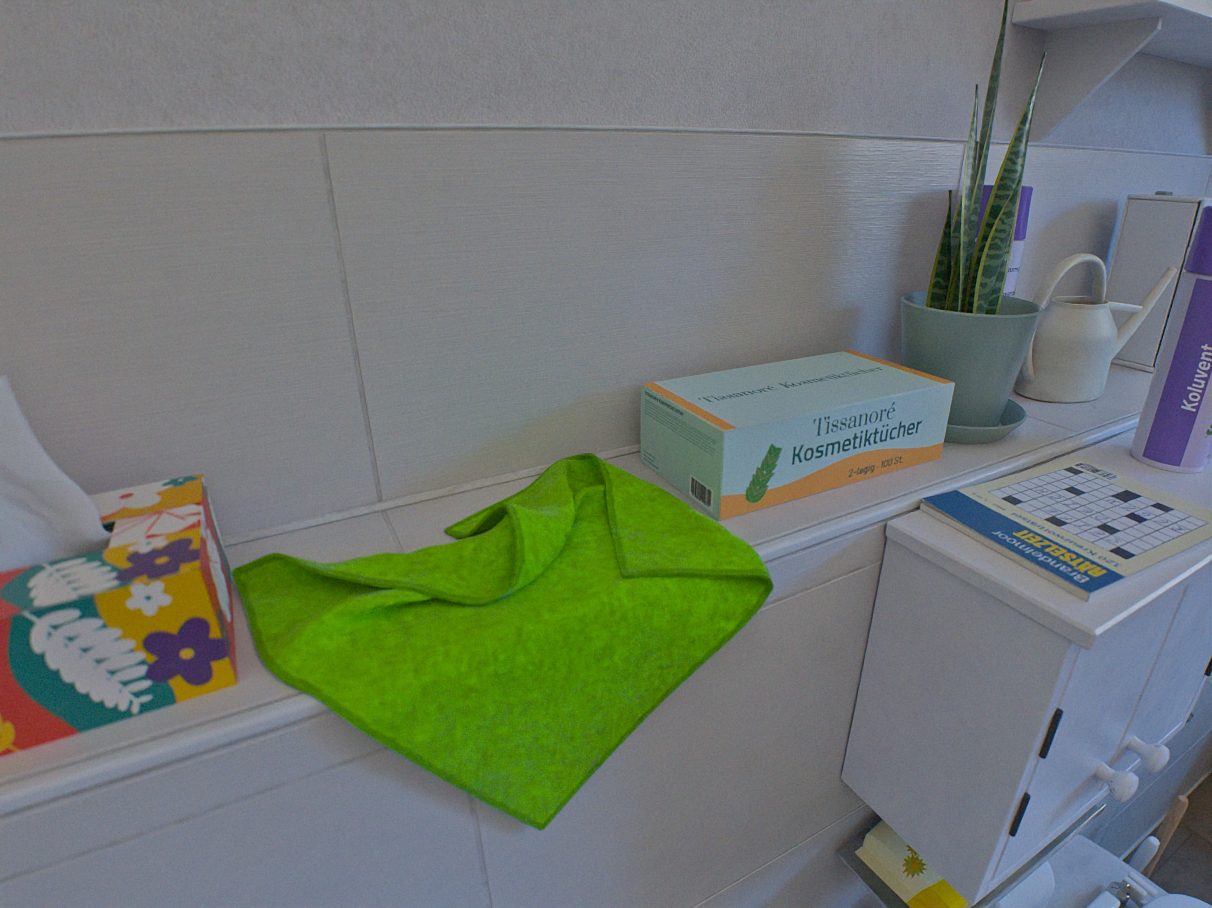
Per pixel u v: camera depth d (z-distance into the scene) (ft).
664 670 1.323
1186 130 2.809
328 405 1.445
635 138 1.568
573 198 1.548
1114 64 2.004
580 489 1.646
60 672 0.893
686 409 1.547
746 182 1.760
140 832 0.939
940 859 1.614
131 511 1.107
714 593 1.314
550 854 1.405
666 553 1.357
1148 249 2.463
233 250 1.255
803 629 1.557
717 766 1.589
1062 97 2.165
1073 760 1.513
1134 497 1.594
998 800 1.427
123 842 0.931
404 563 1.277
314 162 1.269
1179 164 2.813
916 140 2.002
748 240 1.829
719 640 1.336
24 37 1.019
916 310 1.856
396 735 1.056
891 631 1.625
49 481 0.986
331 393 1.439
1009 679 1.350
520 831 1.333
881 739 1.728
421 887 1.255
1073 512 1.531
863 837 2.123
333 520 1.517
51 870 0.889
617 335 1.735
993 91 1.708
